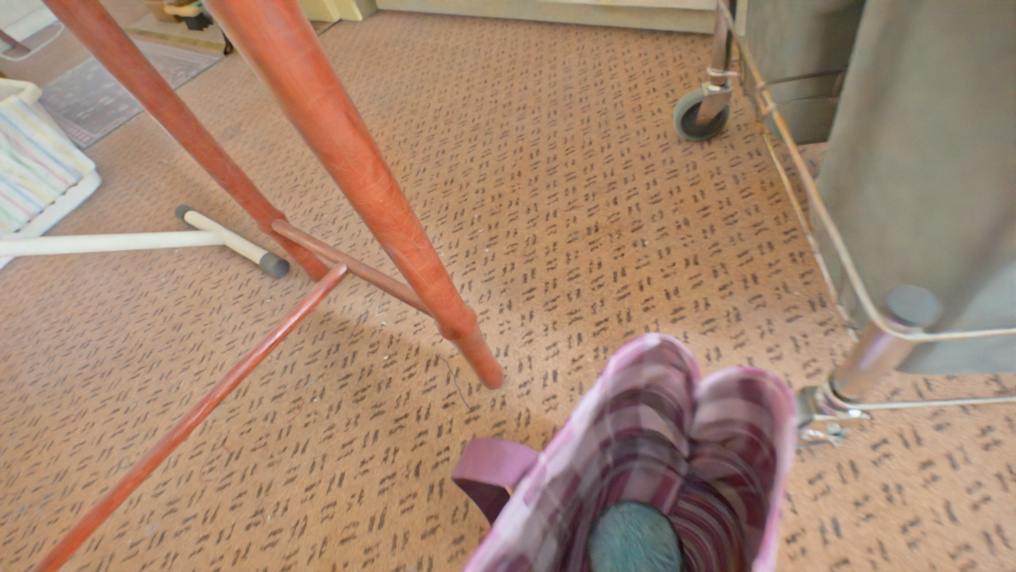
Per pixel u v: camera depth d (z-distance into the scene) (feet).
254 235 2.799
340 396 1.946
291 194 2.984
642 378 1.095
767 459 1.001
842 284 1.237
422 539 1.526
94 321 2.644
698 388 0.889
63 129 4.703
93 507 1.335
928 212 0.868
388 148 3.057
